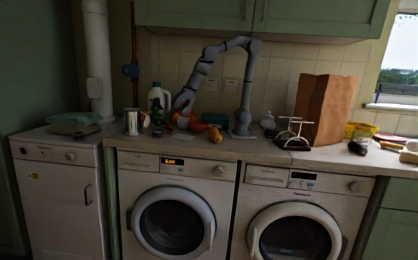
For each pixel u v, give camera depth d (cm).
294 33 100.0
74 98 147.8
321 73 132.3
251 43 97.4
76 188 102.1
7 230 116.6
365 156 94.3
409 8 129.8
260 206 100.1
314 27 98.5
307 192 95.6
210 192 100.9
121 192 106.4
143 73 145.0
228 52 134.8
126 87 149.0
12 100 105.1
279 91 138.0
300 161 86.2
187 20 103.5
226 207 102.3
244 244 107.2
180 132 110.4
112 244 110.1
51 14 122.7
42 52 119.2
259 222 97.8
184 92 98.3
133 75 132.5
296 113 109.6
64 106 139.4
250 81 103.9
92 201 103.2
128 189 105.5
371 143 116.1
